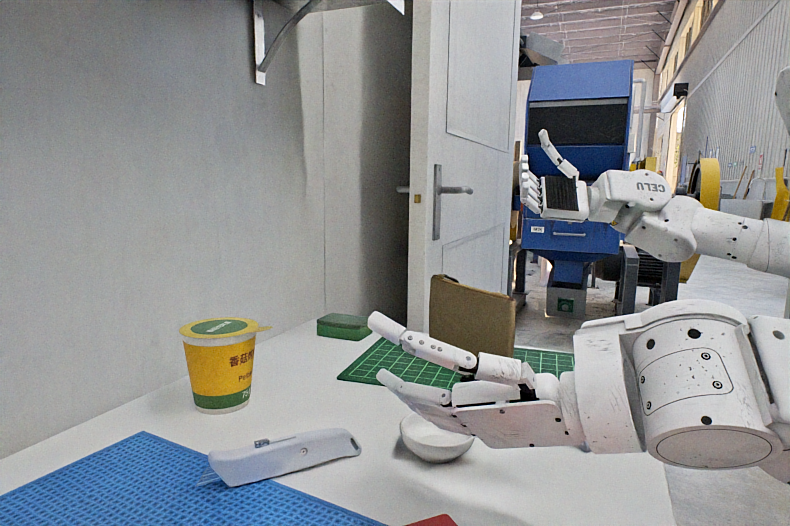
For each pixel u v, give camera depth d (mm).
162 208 702
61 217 572
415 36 1095
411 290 1183
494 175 1798
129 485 480
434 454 512
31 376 554
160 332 714
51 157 557
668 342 345
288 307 1006
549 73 3505
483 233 1691
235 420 620
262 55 864
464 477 506
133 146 652
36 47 534
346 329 937
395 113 1430
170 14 690
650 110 25498
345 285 1225
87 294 608
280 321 984
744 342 329
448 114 1232
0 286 519
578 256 3645
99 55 600
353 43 1173
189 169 742
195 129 747
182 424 608
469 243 1533
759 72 9135
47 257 561
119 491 470
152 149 679
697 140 15151
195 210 758
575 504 466
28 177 536
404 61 1463
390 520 440
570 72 3450
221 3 776
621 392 343
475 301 801
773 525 1555
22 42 521
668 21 21476
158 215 696
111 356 644
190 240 754
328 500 467
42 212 552
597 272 4282
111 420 615
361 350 886
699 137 14778
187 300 757
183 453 537
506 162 1991
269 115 905
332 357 848
